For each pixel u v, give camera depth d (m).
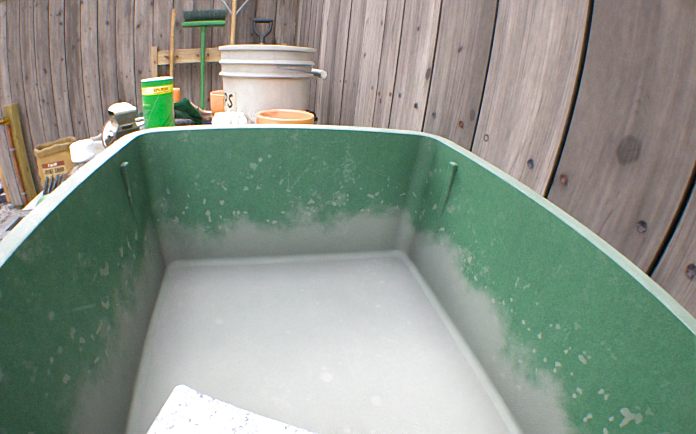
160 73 1.713
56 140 1.581
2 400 0.067
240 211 0.318
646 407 0.099
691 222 0.141
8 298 0.085
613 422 0.116
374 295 0.316
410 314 0.296
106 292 0.177
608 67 0.196
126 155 0.226
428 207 0.337
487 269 0.244
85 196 0.161
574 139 0.250
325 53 1.134
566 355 0.160
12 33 1.193
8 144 1.553
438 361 0.248
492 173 0.240
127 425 0.160
